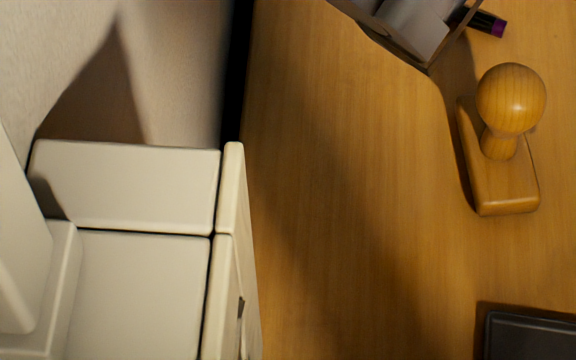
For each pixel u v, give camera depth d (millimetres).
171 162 234
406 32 349
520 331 512
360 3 353
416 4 346
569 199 552
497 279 530
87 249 224
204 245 223
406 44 360
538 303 522
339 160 569
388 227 547
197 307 216
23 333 202
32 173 234
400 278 532
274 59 606
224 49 608
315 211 553
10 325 199
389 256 538
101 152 236
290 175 565
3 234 179
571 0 621
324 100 590
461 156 568
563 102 584
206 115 543
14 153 184
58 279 208
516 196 536
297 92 594
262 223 551
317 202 556
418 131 577
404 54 388
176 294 218
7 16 219
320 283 532
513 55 602
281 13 624
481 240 541
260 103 590
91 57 293
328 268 536
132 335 213
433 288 528
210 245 224
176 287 218
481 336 514
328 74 599
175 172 233
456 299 525
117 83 328
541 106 505
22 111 233
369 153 571
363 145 574
